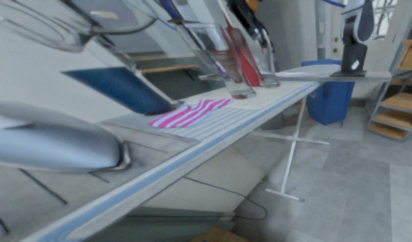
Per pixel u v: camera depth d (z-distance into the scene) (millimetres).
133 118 265
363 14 291
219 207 698
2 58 202
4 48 201
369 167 1074
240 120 229
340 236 696
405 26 1453
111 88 210
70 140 124
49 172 141
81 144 127
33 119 128
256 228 749
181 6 400
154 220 448
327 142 1387
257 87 430
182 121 233
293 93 350
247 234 727
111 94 216
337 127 1631
